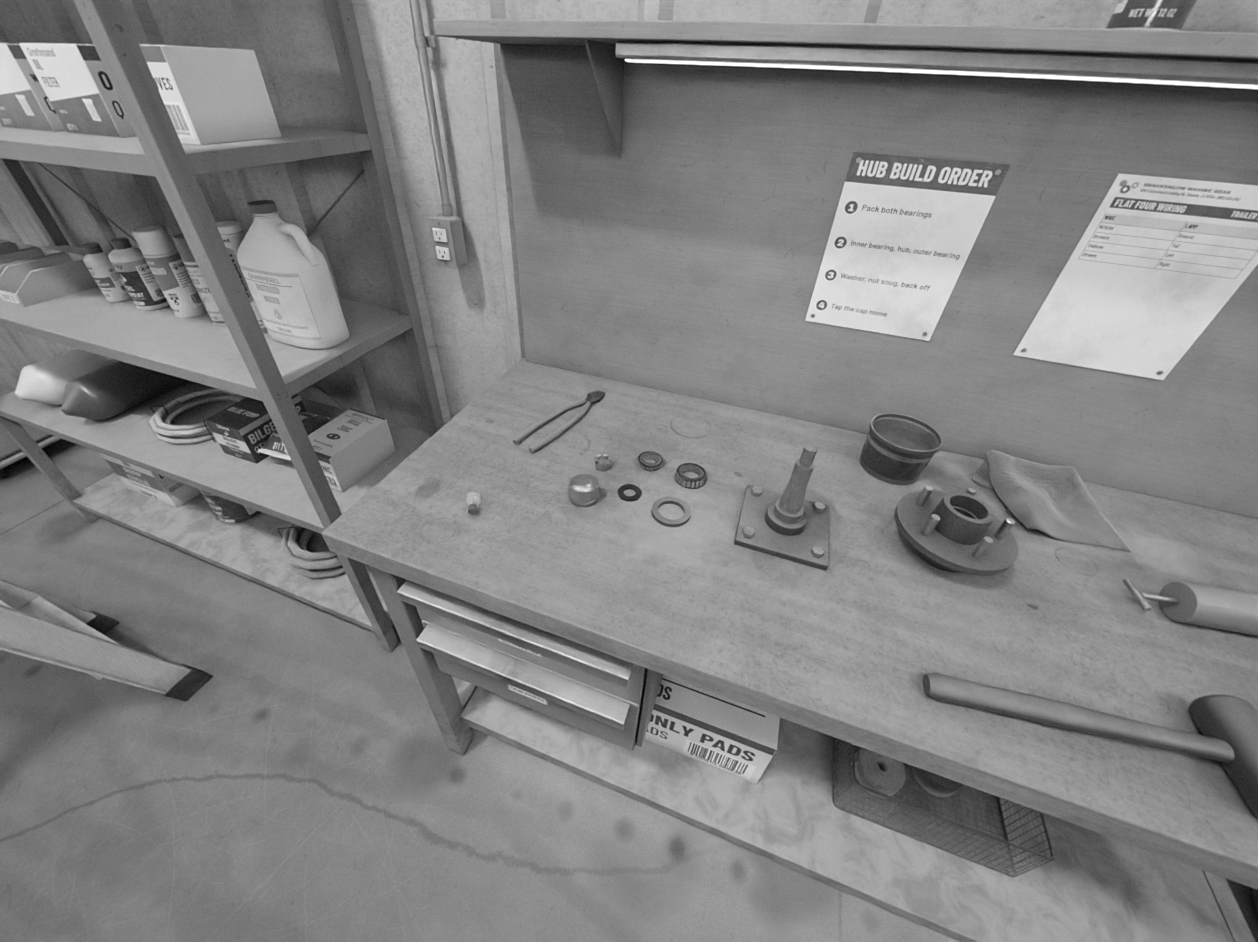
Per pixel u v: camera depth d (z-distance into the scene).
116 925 1.011
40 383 1.491
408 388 1.492
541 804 1.213
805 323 0.929
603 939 1.024
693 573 0.714
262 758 1.271
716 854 1.145
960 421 0.931
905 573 0.727
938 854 1.014
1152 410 0.810
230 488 1.292
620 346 1.100
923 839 1.034
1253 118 0.595
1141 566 0.751
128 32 0.627
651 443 0.964
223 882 1.073
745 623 0.651
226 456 1.396
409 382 1.475
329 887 1.074
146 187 1.384
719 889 1.095
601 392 1.091
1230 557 0.772
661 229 0.924
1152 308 0.733
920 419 0.956
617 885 1.095
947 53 0.543
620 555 0.737
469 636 0.871
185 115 0.771
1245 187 0.629
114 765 1.244
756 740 0.997
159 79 0.749
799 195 0.814
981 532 0.689
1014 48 0.515
